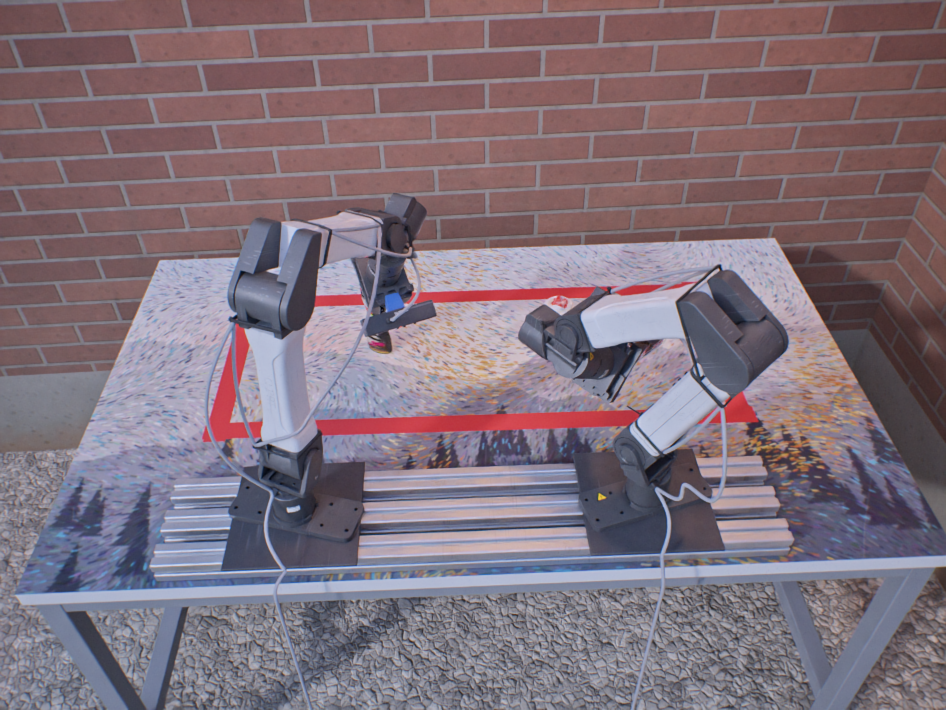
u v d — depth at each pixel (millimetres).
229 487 1294
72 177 1832
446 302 1700
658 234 2032
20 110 1722
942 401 1965
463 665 1879
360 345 1601
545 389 1497
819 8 1683
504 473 1297
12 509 2246
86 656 1335
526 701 1813
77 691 1850
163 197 1879
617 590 2019
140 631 1960
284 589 1208
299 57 1684
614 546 1181
